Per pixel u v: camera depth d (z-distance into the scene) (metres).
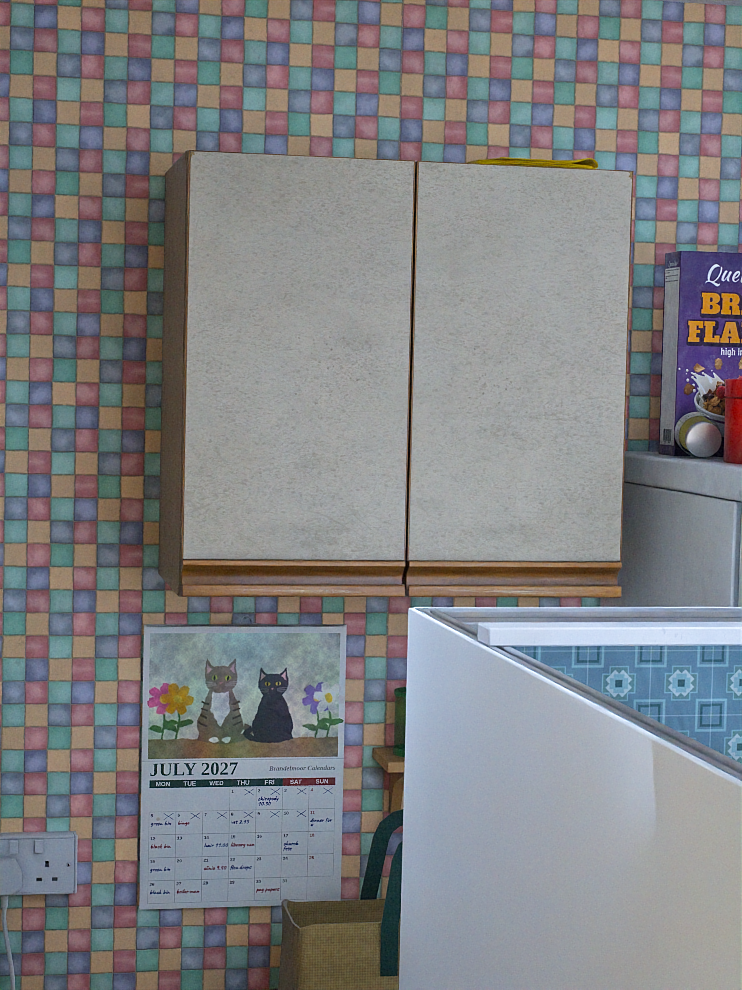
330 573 2.595
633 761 1.273
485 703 1.632
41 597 2.832
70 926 2.871
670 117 2.969
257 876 2.910
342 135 2.874
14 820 2.845
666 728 1.275
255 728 2.897
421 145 2.897
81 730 2.855
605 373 2.643
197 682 2.875
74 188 2.803
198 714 2.879
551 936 1.444
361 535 2.591
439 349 2.596
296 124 2.859
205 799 2.888
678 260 2.777
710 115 2.982
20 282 2.797
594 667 1.959
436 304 2.591
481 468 2.617
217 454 2.547
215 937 2.914
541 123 2.931
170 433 2.701
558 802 1.431
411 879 1.890
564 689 1.428
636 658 1.968
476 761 1.658
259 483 2.560
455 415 2.606
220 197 2.526
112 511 2.844
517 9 2.912
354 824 2.944
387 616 2.934
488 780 1.620
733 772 1.134
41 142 2.790
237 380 2.546
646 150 2.965
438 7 2.889
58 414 2.819
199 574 2.562
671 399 2.801
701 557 2.545
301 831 2.919
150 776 2.870
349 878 2.948
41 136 2.790
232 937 2.919
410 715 1.902
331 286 2.562
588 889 1.361
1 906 2.805
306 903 2.830
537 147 2.932
